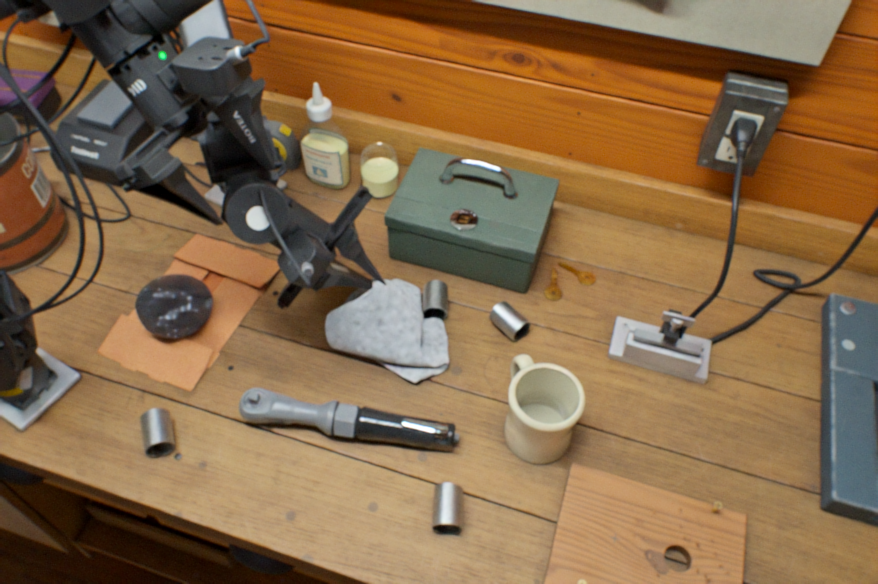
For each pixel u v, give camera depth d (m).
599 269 0.995
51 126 1.165
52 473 0.809
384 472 0.809
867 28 0.772
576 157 1.028
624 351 0.884
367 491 0.795
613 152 1.001
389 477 0.805
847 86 0.826
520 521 0.777
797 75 0.835
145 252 1.003
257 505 0.784
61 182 1.086
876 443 0.802
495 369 0.894
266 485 0.798
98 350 0.900
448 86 1.004
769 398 0.874
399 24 0.953
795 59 0.788
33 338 0.775
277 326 0.929
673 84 0.894
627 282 0.982
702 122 0.921
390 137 1.083
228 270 0.970
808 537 0.770
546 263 1.001
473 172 0.986
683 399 0.872
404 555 0.753
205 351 0.888
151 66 0.598
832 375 0.856
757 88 0.830
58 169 1.094
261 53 1.066
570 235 1.034
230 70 0.569
